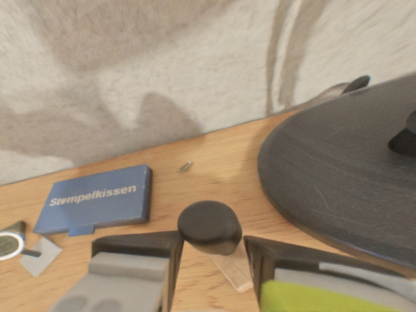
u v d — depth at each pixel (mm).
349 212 130
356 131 161
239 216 170
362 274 64
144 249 74
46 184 282
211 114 245
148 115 243
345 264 66
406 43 206
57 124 249
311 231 138
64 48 184
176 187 208
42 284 189
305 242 143
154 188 217
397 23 195
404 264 117
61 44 182
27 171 321
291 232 150
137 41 180
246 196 178
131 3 164
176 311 143
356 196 134
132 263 69
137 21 170
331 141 162
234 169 200
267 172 167
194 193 197
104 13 167
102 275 68
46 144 275
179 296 148
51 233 217
